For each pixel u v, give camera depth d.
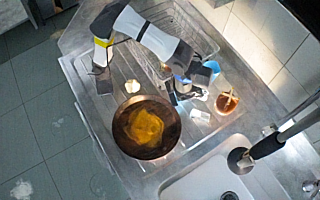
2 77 1.999
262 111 0.957
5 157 1.651
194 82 0.709
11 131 1.758
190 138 0.906
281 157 0.862
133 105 0.962
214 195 1.070
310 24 0.604
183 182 1.100
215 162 1.148
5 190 1.528
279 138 0.371
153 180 0.822
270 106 0.920
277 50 0.771
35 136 1.750
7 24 2.055
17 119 1.810
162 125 0.925
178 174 0.882
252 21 0.814
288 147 0.881
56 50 2.150
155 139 0.897
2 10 2.155
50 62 2.084
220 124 0.935
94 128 0.907
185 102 0.978
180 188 1.086
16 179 1.577
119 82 1.015
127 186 0.807
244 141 0.926
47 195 1.541
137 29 0.621
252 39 0.862
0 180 1.560
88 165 1.666
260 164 0.886
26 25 2.306
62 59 1.059
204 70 0.686
